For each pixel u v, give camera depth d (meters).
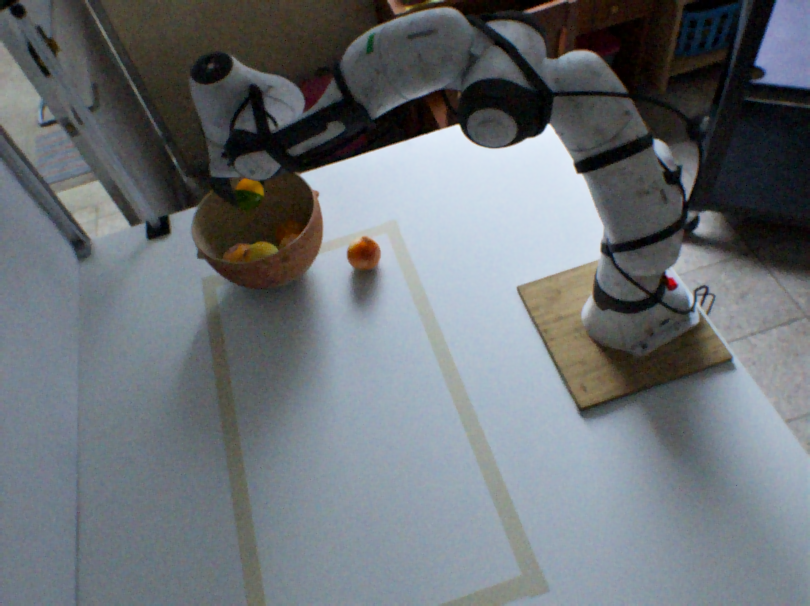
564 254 1.470
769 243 2.357
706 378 1.251
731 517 1.101
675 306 1.254
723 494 1.124
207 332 1.490
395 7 2.218
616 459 1.186
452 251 1.522
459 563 1.122
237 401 1.373
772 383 2.053
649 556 1.085
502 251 1.501
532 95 0.860
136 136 2.465
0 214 1.357
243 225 1.572
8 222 1.380
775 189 2.248
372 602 1.106
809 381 2.040
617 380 1.261
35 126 3.453
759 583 1.039
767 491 1.117
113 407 1.410
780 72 1.889
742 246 2.366
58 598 1.130
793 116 2.434
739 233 2.401
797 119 2.422
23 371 1.252
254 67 2.714
